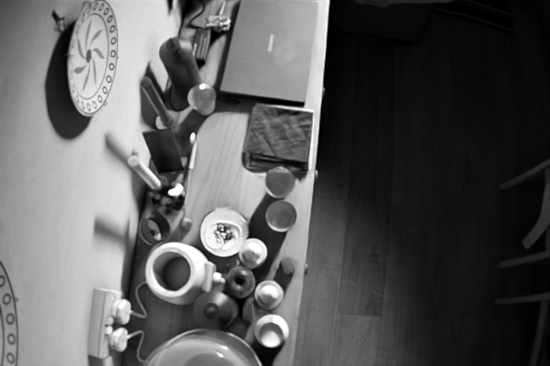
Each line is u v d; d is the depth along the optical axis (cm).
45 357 62.5
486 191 193.8
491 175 195.8
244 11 123.7
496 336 175.7
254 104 118.8
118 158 93.2
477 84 208.4
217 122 117.6
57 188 66.9
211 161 114.8
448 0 159.9
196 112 118.4
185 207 108.0
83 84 69.0
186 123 117.6
